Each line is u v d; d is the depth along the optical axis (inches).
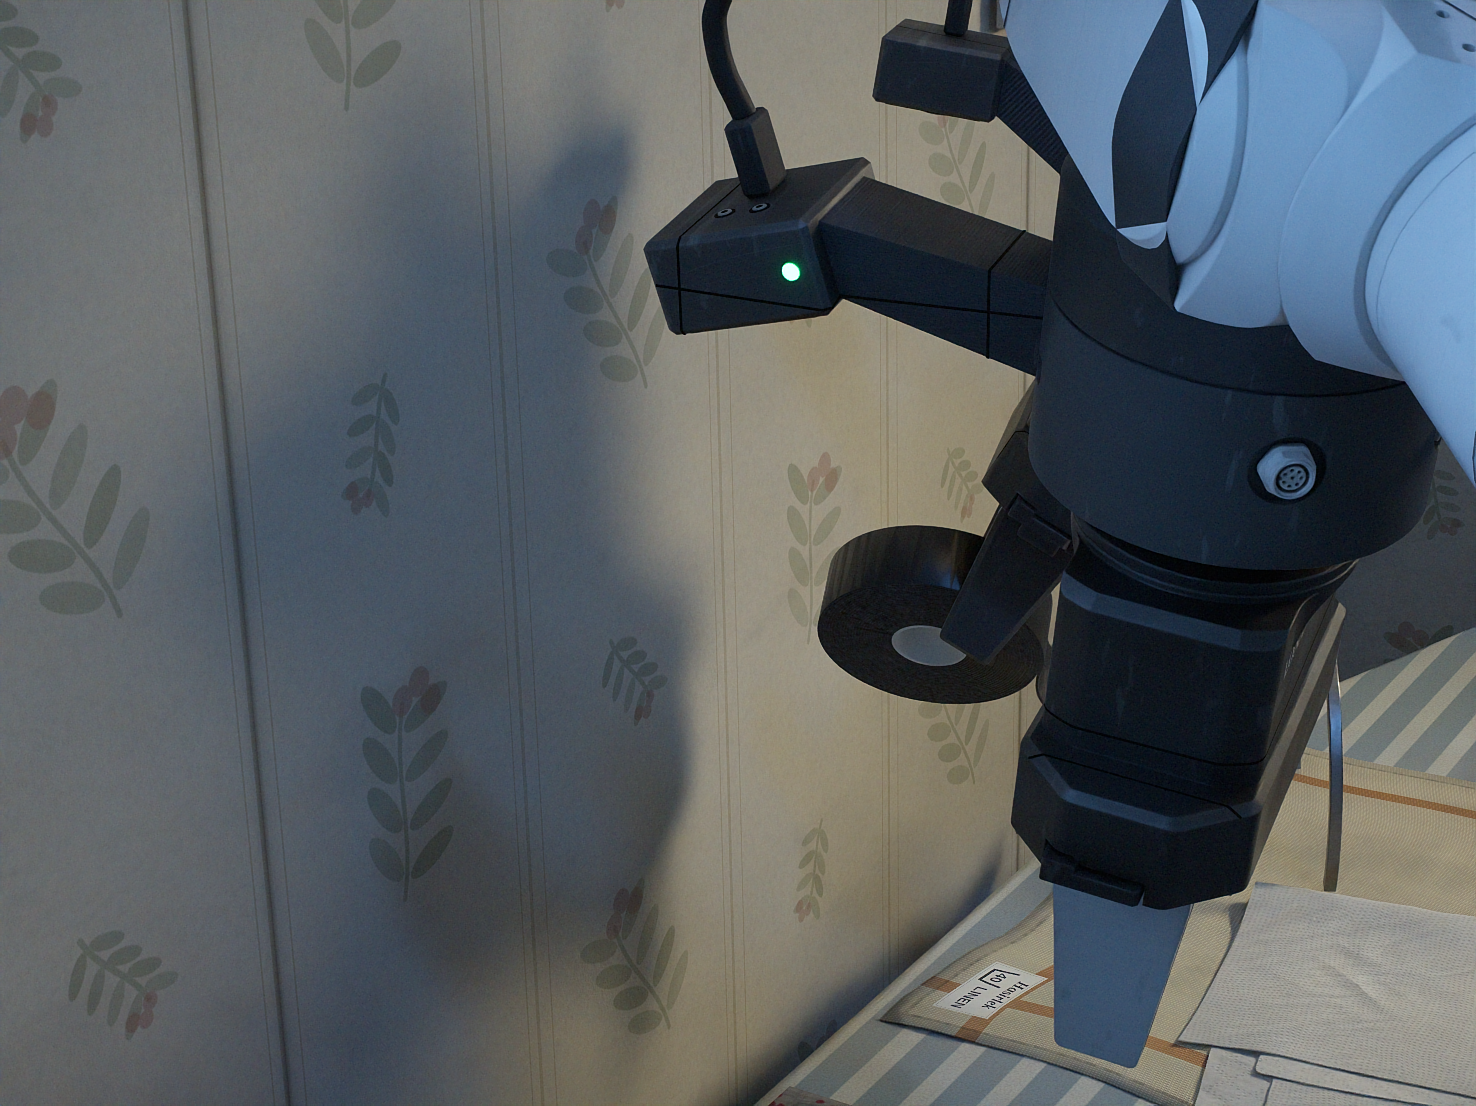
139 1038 30.01
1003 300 22.17
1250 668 21.47
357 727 32.54
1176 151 17.42
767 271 22.54
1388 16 16.79
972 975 39.42
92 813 28.75
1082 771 22.22
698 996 41.06
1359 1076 36.31
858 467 42.78
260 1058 31.96
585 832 37.46
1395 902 41.45
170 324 28.56
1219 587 21.70
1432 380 16.59
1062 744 22.55
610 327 35.91
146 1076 30.22
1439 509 61.25
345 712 32.28
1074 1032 24.05
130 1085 30.01
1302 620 21.97
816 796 43.39
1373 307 17.29
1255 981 38.93
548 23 33.57
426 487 32.95
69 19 26.59
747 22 37.66
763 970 42.78
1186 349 20.22
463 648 34.19
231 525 29.93
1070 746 22.53
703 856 40.48
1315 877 42.36
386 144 31.20
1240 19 16.88
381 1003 33.91
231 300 29.33
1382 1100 35.79
